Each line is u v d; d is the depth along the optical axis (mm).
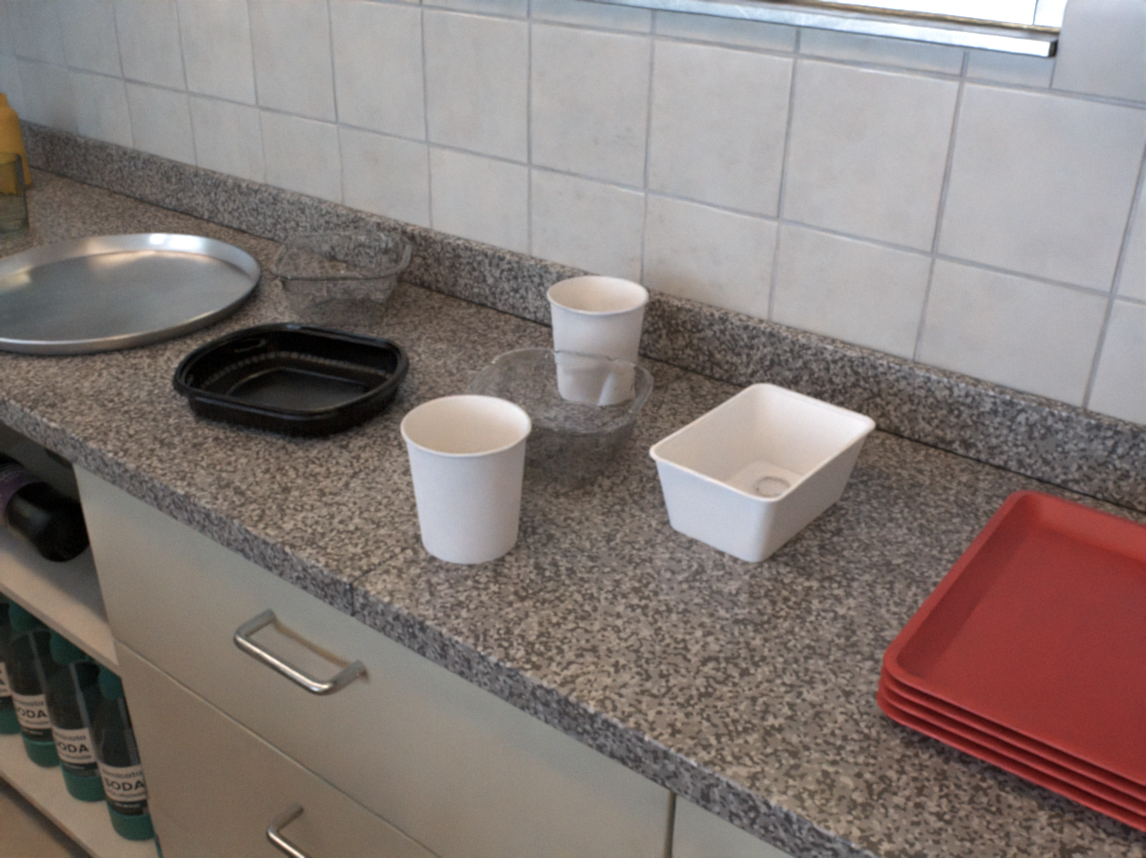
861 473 1002
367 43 1323
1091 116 878
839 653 784
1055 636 748
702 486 868
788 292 1105
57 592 1430
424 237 1354
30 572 1467
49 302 1333
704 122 1091
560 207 1239
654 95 1114
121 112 1683
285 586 943
